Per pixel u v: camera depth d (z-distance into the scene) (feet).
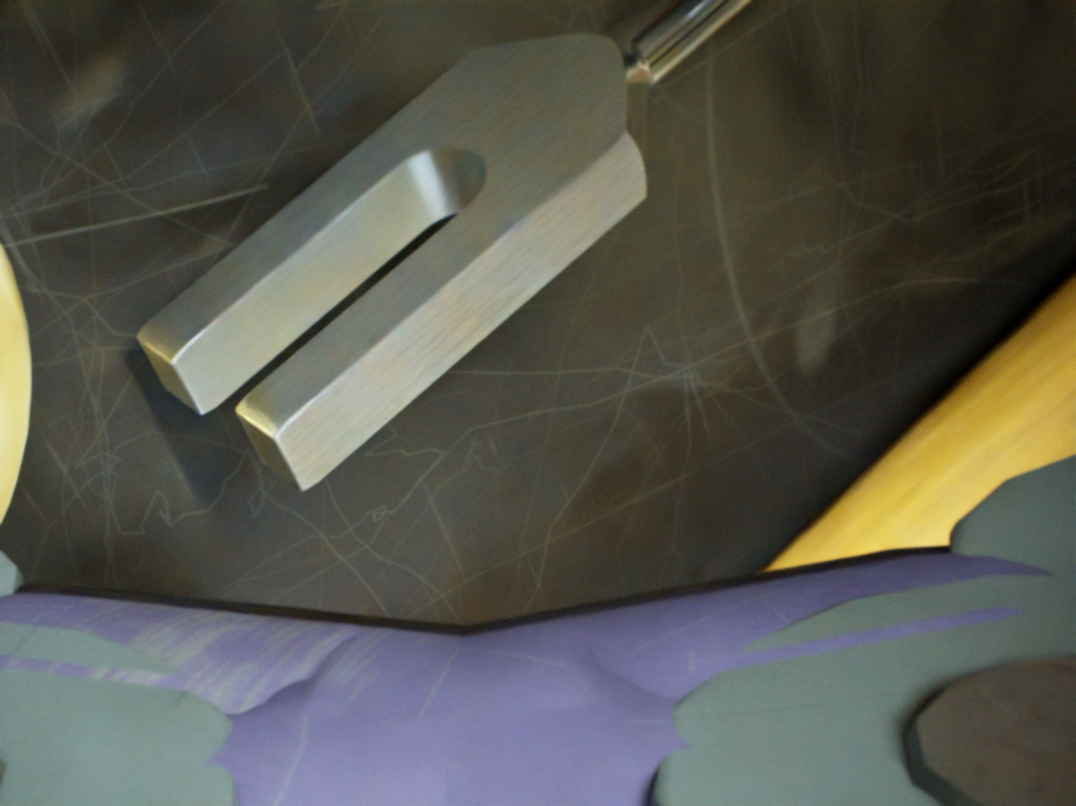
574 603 1.026
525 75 0.781
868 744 0.176
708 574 1.062
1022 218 1.010
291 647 0.202
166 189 0.774
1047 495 0.220
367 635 0.206
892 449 1.019
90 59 0.727
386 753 0.183
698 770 0.175
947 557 0.210
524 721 0.184
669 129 0.871
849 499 1.013
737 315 0.957
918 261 0.993
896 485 1.002
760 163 0.907
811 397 1.016
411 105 0.791
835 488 1.068
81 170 0.752
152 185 0.770
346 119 0.792
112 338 0.803
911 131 0.939
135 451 0.841
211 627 0.208
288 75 0.769
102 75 0.733
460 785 0.180
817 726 0.179
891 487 1.003
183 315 0.768
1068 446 1.001
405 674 0.195
